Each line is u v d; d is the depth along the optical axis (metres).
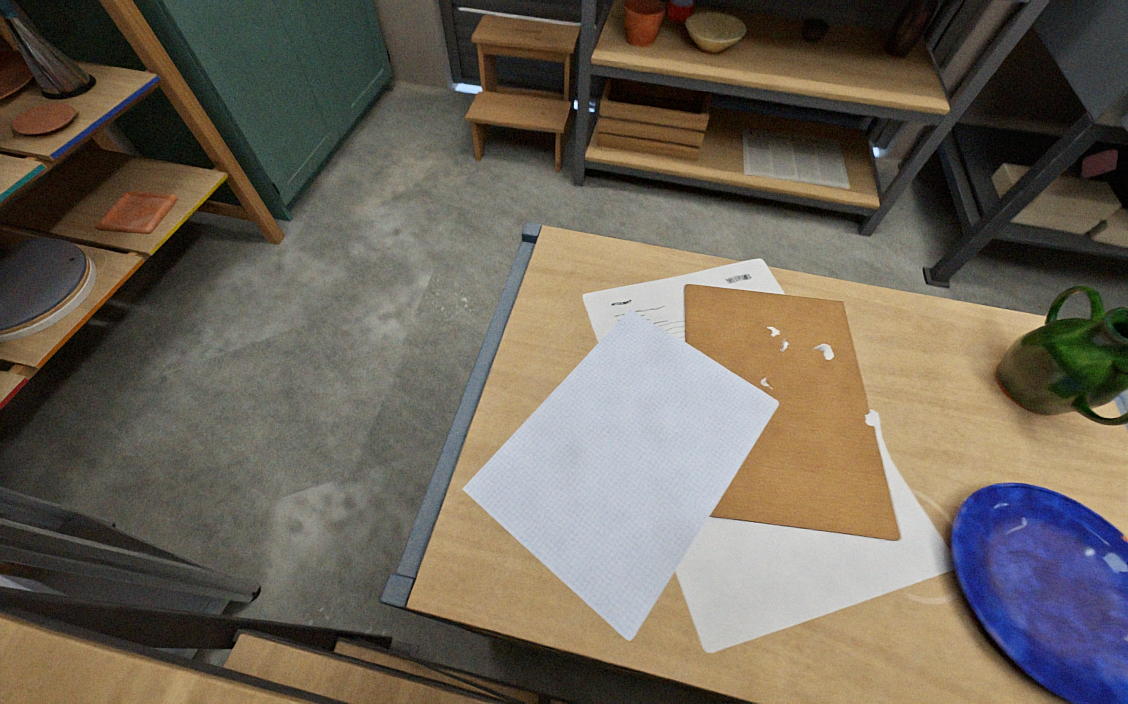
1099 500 0.532
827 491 0.523
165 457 1.408
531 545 0.487
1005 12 1.780
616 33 1.758
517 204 2.041
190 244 1.863
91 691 0.294
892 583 0.479
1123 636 0.453
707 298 0.664
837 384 0.596
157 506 1.333
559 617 0.454
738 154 2.022
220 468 1.395
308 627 0.784
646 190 2.115
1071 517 0.502
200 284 1.758
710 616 0.458
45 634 0.309
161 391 1.521
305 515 1.331
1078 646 0.448
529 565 0.477
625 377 0.596
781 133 2.107
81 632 0.333
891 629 0.458
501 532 0.493
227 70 1.522
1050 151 1.437
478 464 0.531
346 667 0.575
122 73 1.310
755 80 1.610
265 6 1.615
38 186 1.513
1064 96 1.953
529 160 2.203
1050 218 1.660
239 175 1.632
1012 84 1.956
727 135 2.092
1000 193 1.771
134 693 0.294
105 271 1.338
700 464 0.535
